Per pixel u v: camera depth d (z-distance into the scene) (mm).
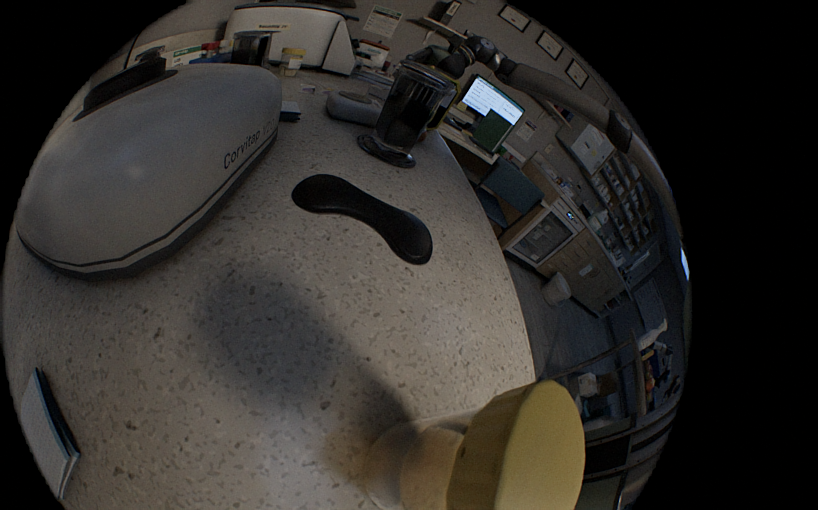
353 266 123
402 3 587
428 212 174
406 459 58
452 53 230
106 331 68
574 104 174
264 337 93
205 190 85
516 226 1688
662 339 1494
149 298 82
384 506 63
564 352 1781
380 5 636
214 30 242
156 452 58
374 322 112
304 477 73
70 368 53
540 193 978
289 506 66
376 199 152
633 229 1377
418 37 863
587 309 2633
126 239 62
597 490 157
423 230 151
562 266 1908
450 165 257
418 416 97
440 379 109
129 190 51
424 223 164
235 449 70
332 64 375
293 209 130
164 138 52
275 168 144
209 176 82
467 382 113
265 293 102
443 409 102
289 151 160
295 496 69
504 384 121
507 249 1911
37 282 52
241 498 62
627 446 158
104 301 72
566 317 2122
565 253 1745
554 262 1891
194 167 69
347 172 166
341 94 205
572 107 185
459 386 111
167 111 50
